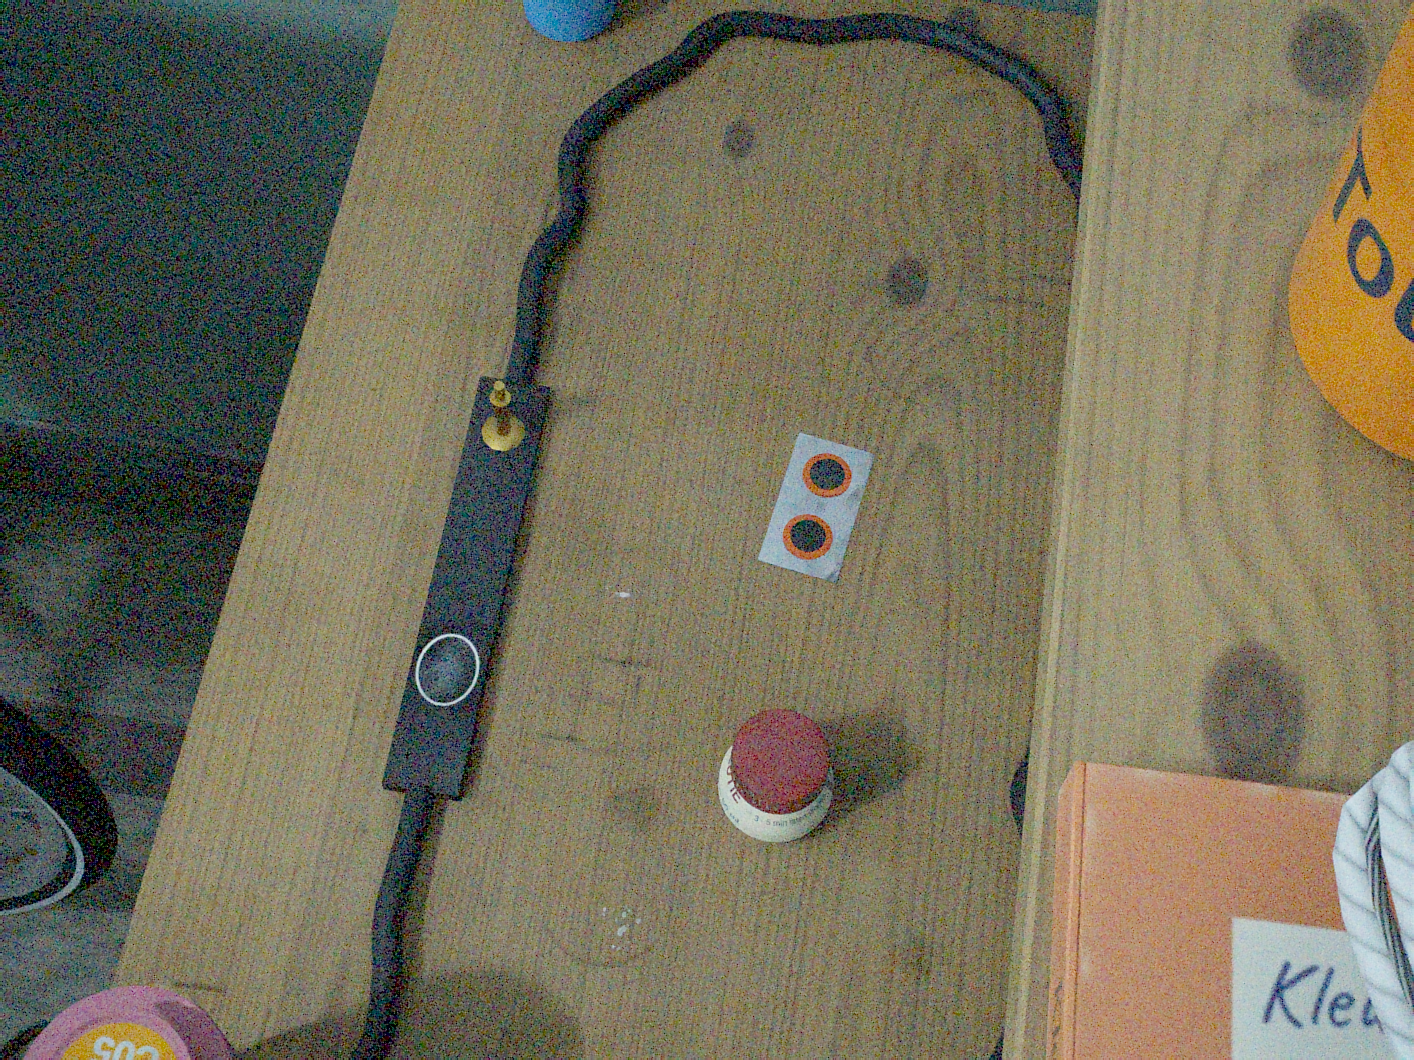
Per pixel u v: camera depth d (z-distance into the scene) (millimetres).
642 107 1147
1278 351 473
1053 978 400
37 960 1776
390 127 1132
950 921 945
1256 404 466
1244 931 392
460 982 921
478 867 946
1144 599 443
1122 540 449
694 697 989
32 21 1379
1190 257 484
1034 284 1107
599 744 976
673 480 1042
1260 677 436
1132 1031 382
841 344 1083
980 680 1000
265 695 978
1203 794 404
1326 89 509
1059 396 1076
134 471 1903
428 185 1116
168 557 1955
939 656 1005
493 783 964
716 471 1045
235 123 1444
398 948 915
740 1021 920
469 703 973
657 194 1121
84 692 1889
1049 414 1070
